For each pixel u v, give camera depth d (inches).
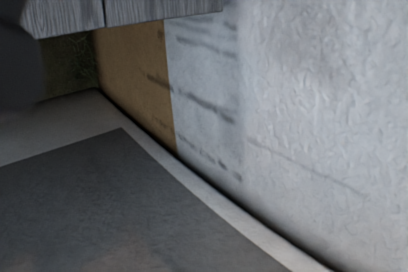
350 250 15.08
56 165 24.73
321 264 15.90
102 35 37.99
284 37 15.45
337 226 15.45
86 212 19.53
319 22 13.71
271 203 19.31
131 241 17.39
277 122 17.20
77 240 16.98
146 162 26.06
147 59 28.44
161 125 29.48
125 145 28.68
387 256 13.33
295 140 16.46
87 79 43.52
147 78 29.43
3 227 17.30
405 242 12.46
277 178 18.29
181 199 21.58
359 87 12.91
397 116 11.83
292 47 15.21
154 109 29.87
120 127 32.21
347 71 13.19
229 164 21.91
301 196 17.06
